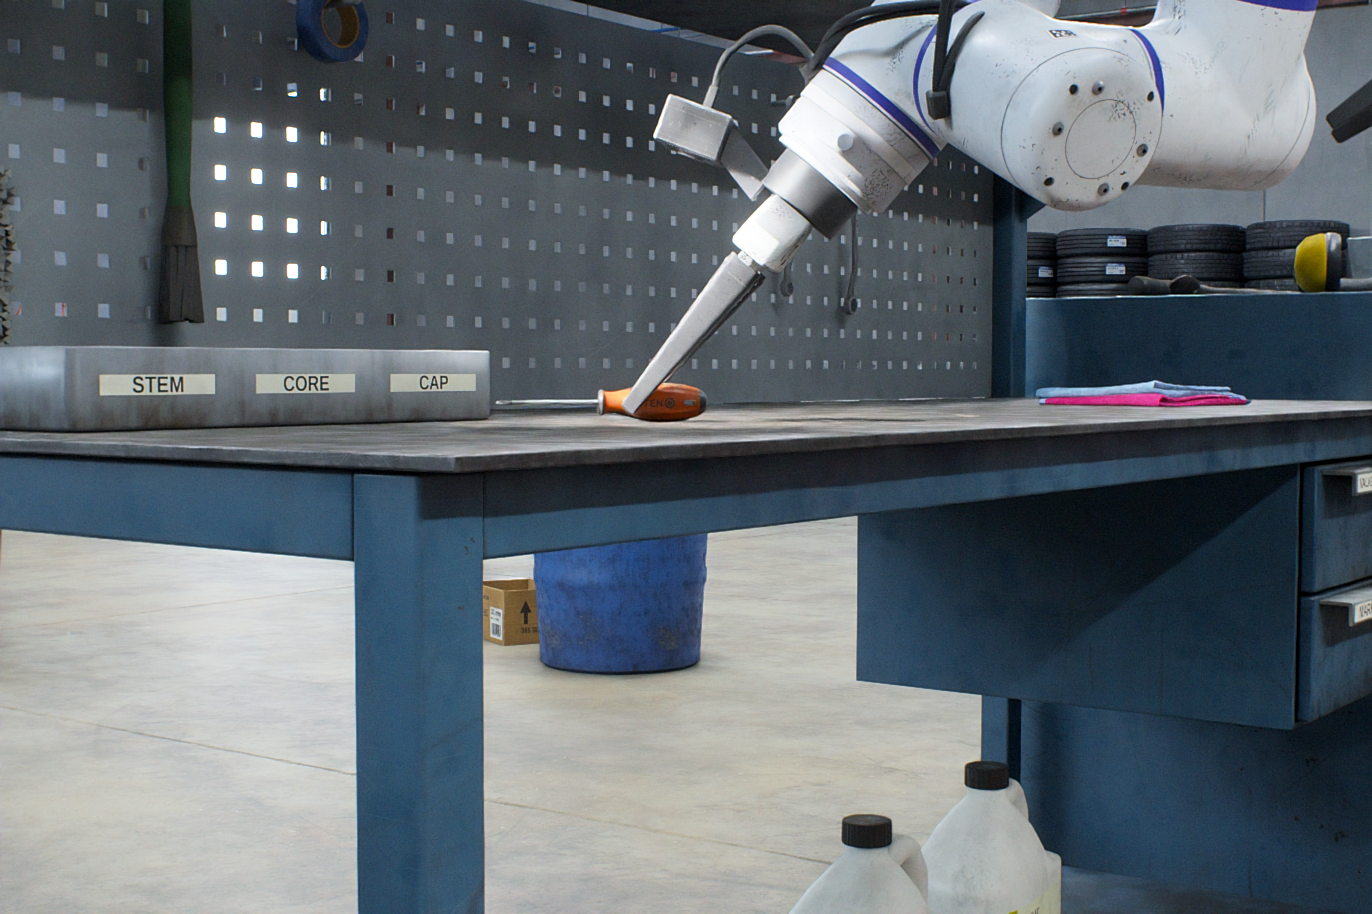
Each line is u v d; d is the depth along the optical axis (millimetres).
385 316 1655
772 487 1060
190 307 1428
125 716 4808
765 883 3265
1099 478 1420
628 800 3895
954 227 2491
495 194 1765
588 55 1868
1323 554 1871
